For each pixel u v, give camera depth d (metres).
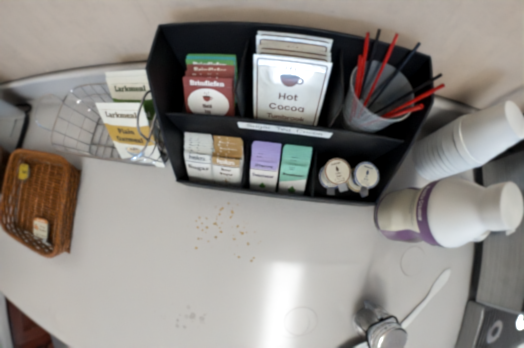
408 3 0.161
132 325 0.294
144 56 0.293
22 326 0.341
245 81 0.230
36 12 0.161
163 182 0.358
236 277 0.323
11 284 0.285
